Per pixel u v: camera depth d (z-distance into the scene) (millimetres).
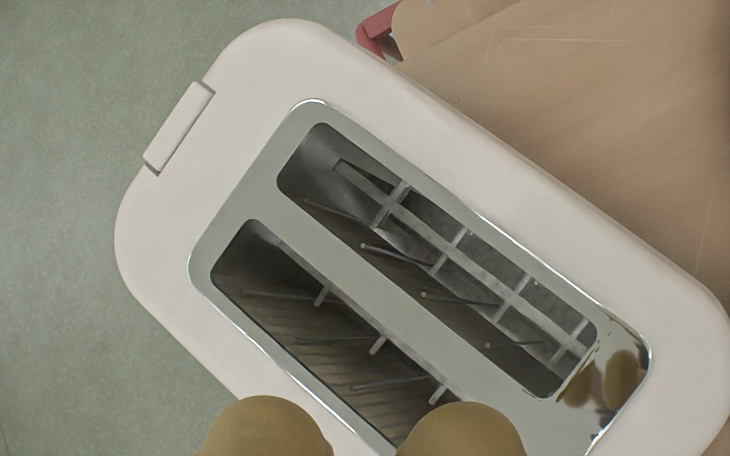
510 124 535
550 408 308
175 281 377
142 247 386
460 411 118
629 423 301
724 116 487
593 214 320
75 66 1496
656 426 297
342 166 441
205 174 379
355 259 344
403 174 342
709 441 293
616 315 305
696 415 292
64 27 1521
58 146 1483
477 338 398
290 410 118
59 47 1518
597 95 517
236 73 381
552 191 324
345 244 347
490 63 545
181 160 385
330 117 357
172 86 1409
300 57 370
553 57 530
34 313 1452
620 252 311
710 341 294
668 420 296
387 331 419
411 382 467
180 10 1427
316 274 437
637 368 299
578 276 315
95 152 1449
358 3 1306
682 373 296
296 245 354
